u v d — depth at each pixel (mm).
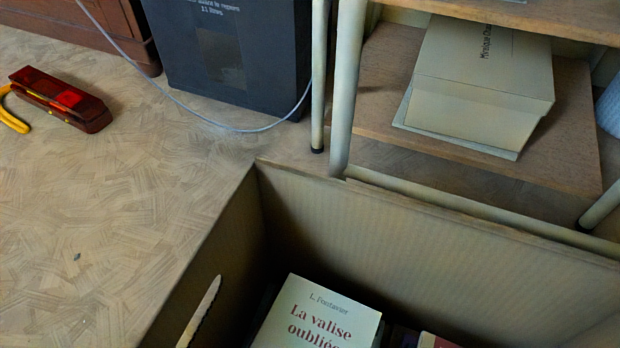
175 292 283
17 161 718
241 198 353
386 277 430
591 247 379
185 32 723
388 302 475
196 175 698
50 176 695
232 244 364
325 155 730
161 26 735
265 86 745
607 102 762
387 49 825
